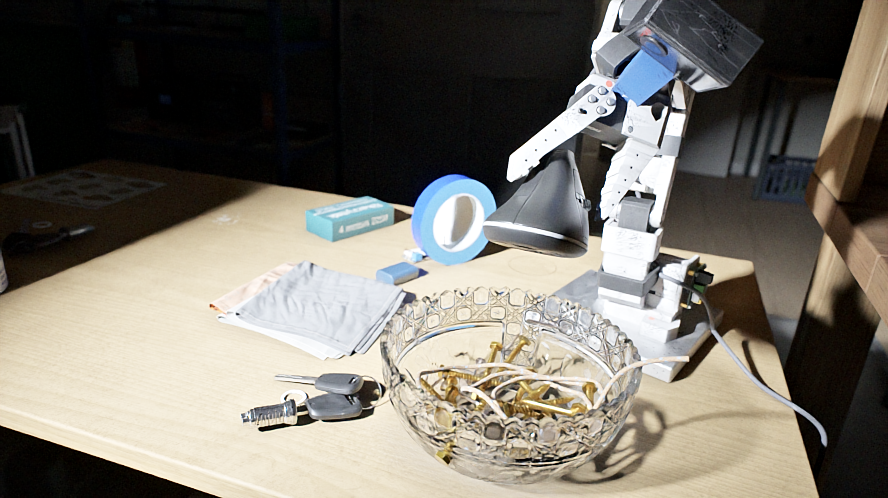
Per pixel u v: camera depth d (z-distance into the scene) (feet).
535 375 1.791
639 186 2.022
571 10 7.108
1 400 1.737
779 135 14.465
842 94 2.524
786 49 13.864
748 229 11.178
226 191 3.595
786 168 12.689
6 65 8.258
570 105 1.514
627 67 1.444
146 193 3.487
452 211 2.847
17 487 2.823
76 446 1.657
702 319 2.264
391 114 8.011
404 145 8.123
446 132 7.907
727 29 1.203
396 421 1.721
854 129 2.282
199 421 1.685
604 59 1.479
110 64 9.970
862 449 5.638
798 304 8.371
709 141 14.474
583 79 7.343
